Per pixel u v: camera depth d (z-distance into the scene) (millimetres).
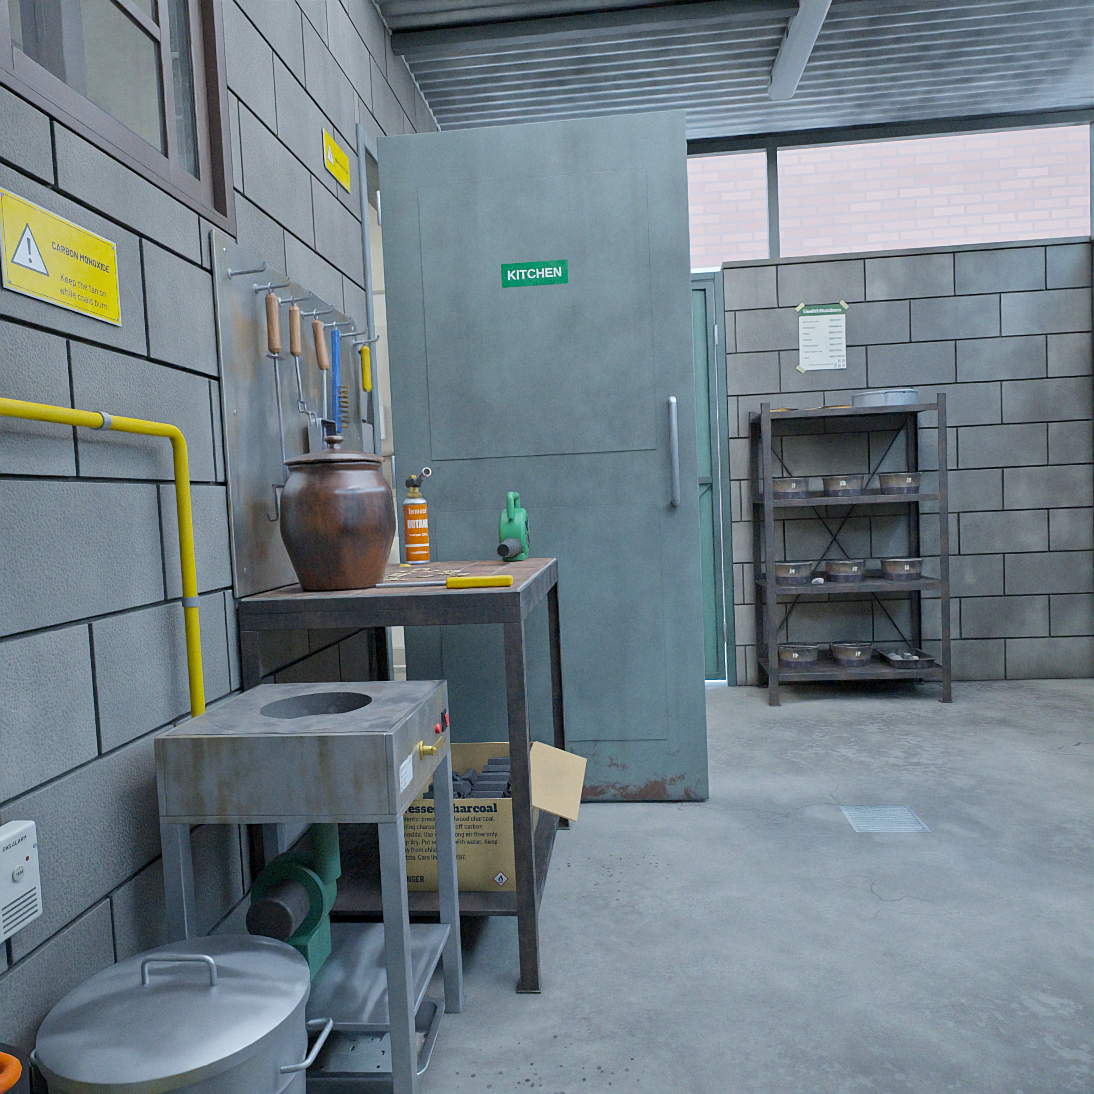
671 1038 1463
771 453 4018
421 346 2570
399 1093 1232
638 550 2542
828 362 3964
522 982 1620
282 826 1597
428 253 2549
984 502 3938
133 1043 943
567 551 2563
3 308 1058
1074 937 1727
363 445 2480
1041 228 5999
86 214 1230
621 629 2561
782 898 1948
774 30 3075
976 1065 1361
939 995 1552
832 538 4014
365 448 2498
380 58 2826
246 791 1226
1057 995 1536
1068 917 1806
